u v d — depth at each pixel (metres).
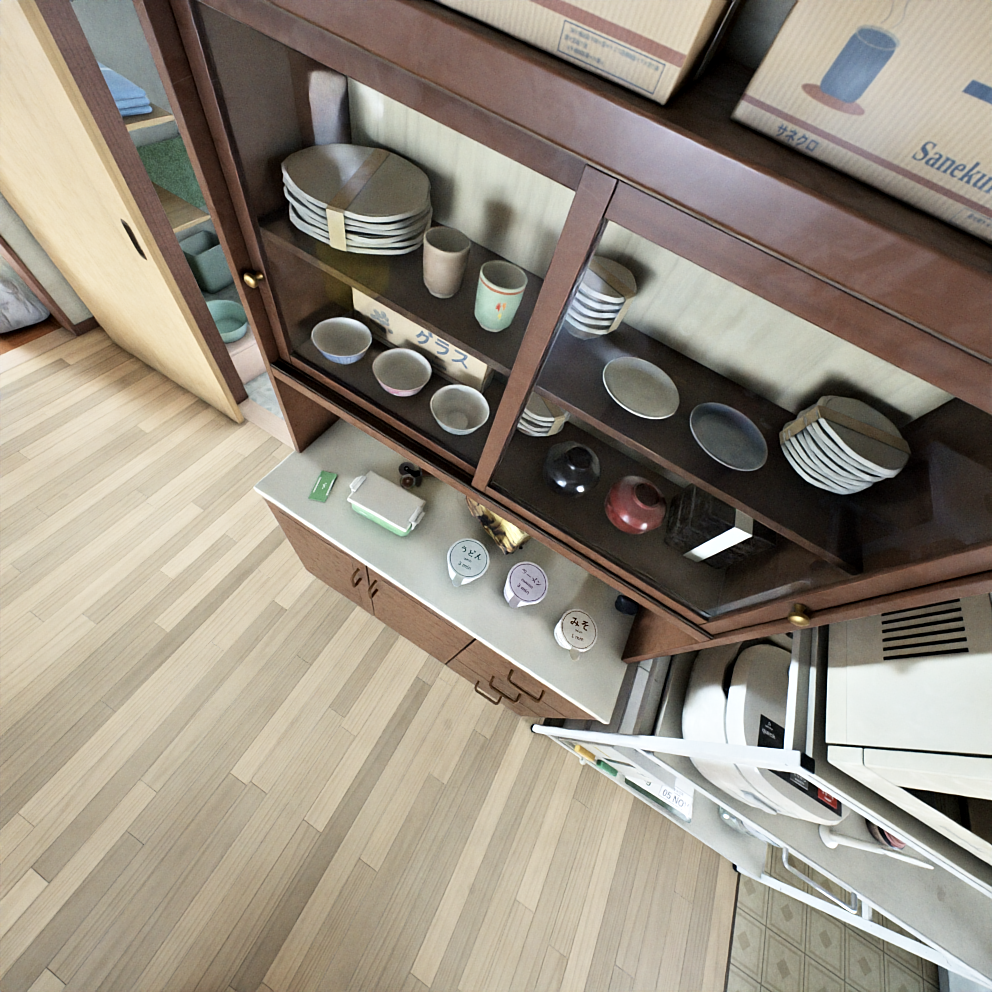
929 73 0.242
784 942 1.446
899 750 0.496
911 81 0.247
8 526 1.615
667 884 1.462
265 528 1.820
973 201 0.264
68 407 1.921
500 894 1.356
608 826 1.514
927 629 0.537
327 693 1.547
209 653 1.535
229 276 2.516
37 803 1.246
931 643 0.523
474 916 1.317
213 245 2.443
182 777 1.343
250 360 2.142
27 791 1.255
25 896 1.149
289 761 1.421
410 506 1.038
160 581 1.625
